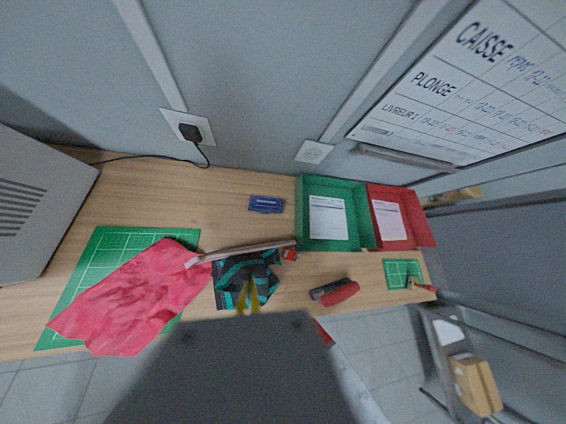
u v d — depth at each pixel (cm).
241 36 15.6
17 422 58.9
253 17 14.3
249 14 14.1
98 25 14.9
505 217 92.5
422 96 21.0
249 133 29.9
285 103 23.2
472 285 102.1
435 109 23.0
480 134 28.3
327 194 49.8
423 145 31.7
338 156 37.7
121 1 12.8
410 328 119.4
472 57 16.5
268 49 16.7
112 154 35.9
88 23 14.8
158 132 29.9
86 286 26.5
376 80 18.9
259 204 40.4
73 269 27.0
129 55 17.4
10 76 19.8
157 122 27.4
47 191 24.8
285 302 34.7
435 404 95.3
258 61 17.8
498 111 23.3
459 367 92.9
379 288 42.8
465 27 14.2
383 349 107.8
